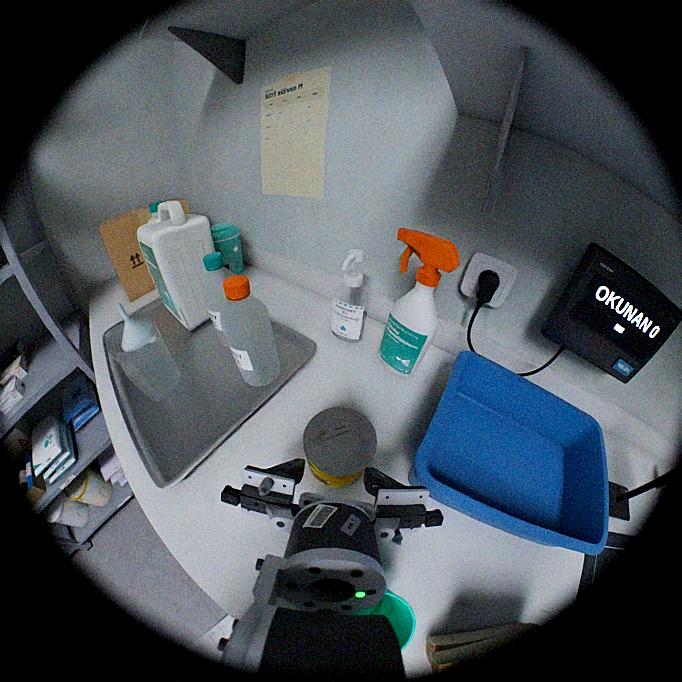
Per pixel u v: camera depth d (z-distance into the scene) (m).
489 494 0.207
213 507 0.184
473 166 0.241
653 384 0.144
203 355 0.375
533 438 0.267
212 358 0.373
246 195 0.542
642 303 0.120
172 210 0.283
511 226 0.257
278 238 0.566
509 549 0.138
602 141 0.072
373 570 0.058
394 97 0.231
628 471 0.143
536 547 0.125
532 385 0.260
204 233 0.354
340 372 0.381
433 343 0.444
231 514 0.183
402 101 0.230
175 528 0.146
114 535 0.378
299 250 0.547
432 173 0.284
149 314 0.453
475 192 0.263
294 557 0.063
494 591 0.095
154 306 0.469
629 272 0.124
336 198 0.407
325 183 0.399
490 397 0.312
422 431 0.298
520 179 0.210
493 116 0.164
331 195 0.408
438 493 0.158
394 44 0.162
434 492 0.159
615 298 0.151
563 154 0.147
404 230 0.267
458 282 0.362
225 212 0.642
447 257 0.234
